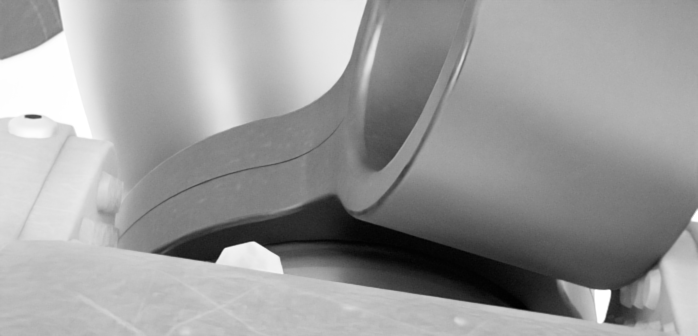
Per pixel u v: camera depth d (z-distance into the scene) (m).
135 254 0.053
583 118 0.128
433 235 0.138
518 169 0.130
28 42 0.574
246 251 0.056
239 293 0.051
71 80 0.574
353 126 0.149
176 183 0.161
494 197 0.132
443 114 0.127
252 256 0.056
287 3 0.169
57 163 0.135
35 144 0.136
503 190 0.131
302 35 0.167
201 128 0.169
